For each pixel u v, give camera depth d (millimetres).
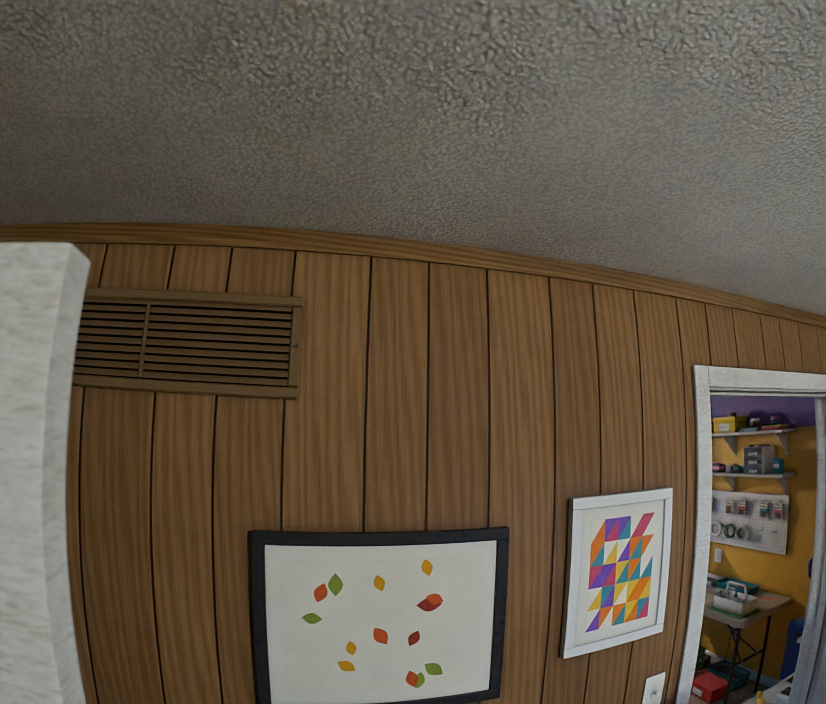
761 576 2389
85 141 510
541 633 847
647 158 567
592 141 547
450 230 853
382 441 848
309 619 746
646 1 309
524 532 878
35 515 206
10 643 183
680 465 994
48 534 213
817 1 236
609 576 889
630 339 1016
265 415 809
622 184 645
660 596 903
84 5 290
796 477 2271
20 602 192
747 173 554
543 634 847
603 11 333
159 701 654
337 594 766
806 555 2069
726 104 423
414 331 899
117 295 769
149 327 777
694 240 810
